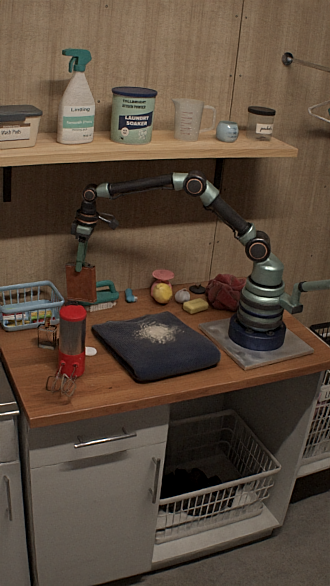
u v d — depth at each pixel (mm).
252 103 2097
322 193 2397
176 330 1903
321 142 2289
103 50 1806
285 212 2362
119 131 1777
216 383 1756
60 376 1715
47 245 2018
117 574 2027
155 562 2112
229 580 2190
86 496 1794
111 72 1849
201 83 1987
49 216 1977
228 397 2597
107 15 1760
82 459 1723
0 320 1910
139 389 1698
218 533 2258
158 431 1794
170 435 2602
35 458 1652
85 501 1802
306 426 2113
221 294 2110
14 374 1699
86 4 1718
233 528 2286
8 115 1590
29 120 1634
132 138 1778
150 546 2025
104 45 1800
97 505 1830
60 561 1881
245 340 1898
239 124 2113
